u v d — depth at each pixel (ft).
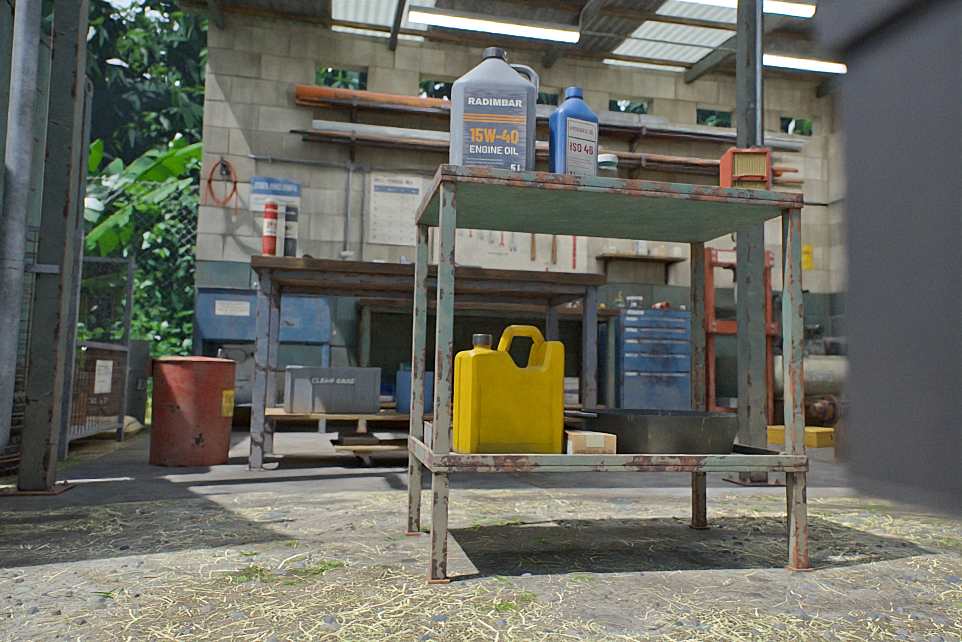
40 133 14.471
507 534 6.019
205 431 9.900
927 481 0.549
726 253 18.930
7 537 5.669
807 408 20.482
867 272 0.617
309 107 18.072
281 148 17.999
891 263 0.592
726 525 6.651
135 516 6.508
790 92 21.211
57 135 7.871
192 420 9.821
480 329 18.673
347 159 18.318
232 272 17.508
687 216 5.670
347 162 18.199
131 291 13.451
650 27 18.117
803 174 21.076
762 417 9.361
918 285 0.564
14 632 3.651
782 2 14.791
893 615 4.211
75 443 12.815
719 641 3.684
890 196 0.596
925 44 0.570
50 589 4.350
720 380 19.993
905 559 5.580
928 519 7.309
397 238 18.403
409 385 10.891
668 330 17.935
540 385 5.046
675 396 17.952
